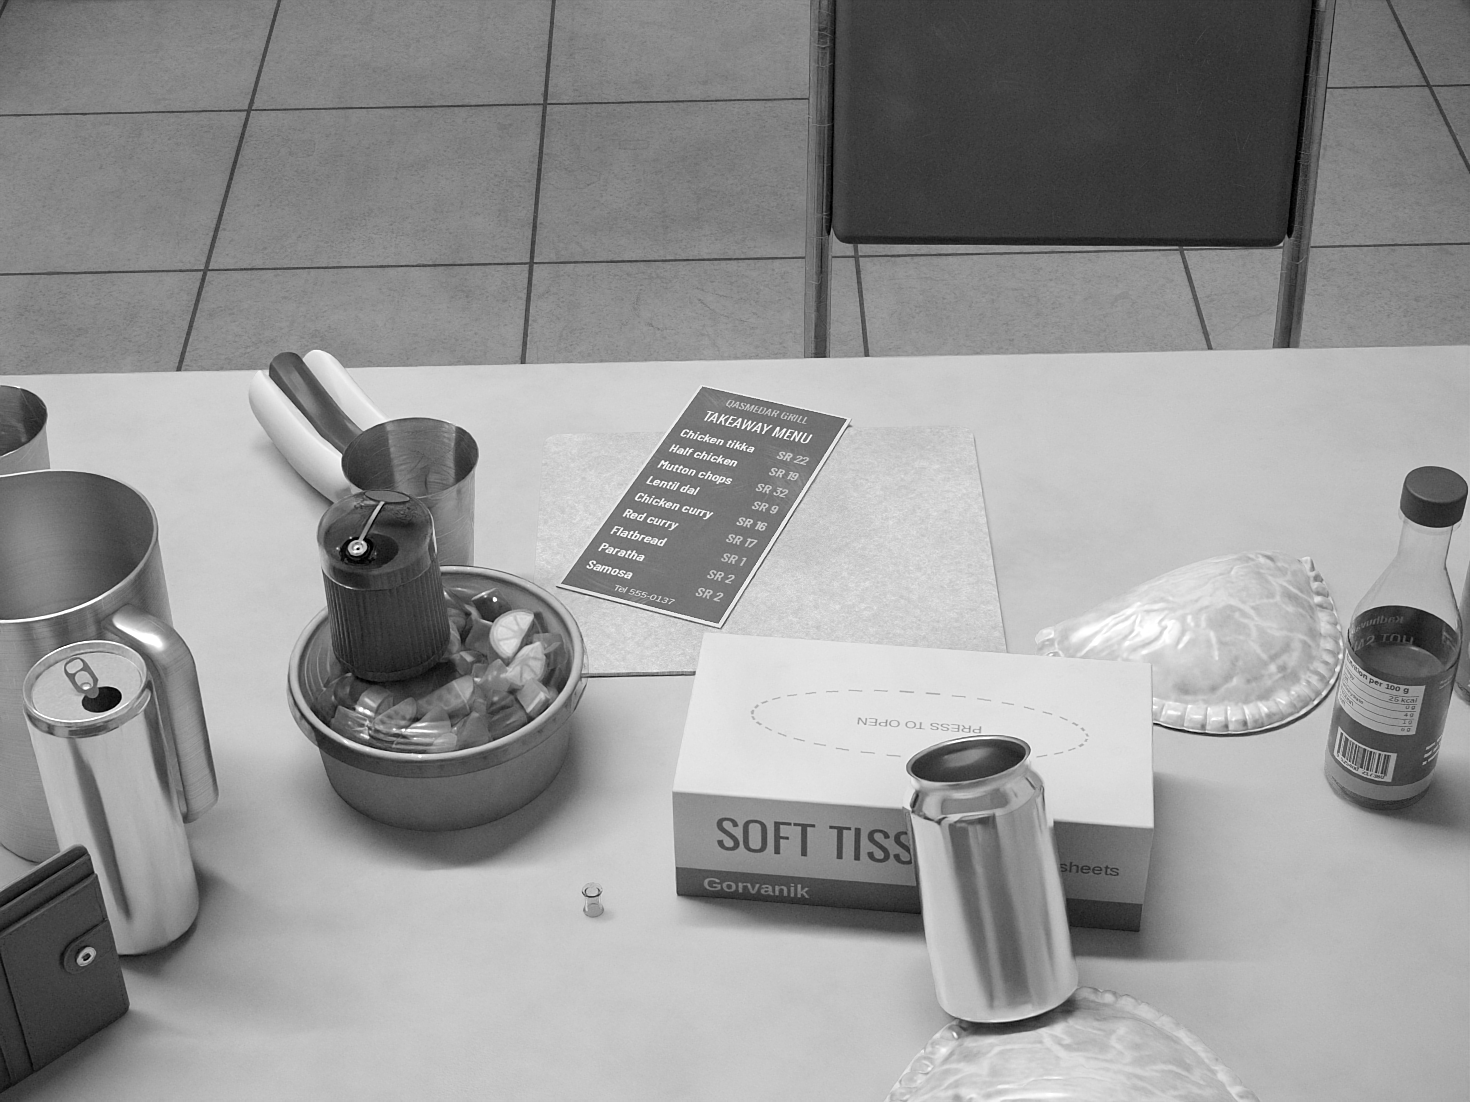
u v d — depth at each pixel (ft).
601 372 5.163
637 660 4.447
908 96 6.085
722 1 11.842
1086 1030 3.678
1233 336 9.595
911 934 3.945
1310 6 5.957
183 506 4.830
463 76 11.298
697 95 11.132
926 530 4.726
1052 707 4.004
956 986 3.692
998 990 3.661
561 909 3.996
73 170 10.690
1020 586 4.609
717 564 4.644
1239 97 6.057
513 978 3.885
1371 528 4.729
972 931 3.644
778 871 3.952
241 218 10.366
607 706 4.369
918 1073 3.693
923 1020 3.808
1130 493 4.822
